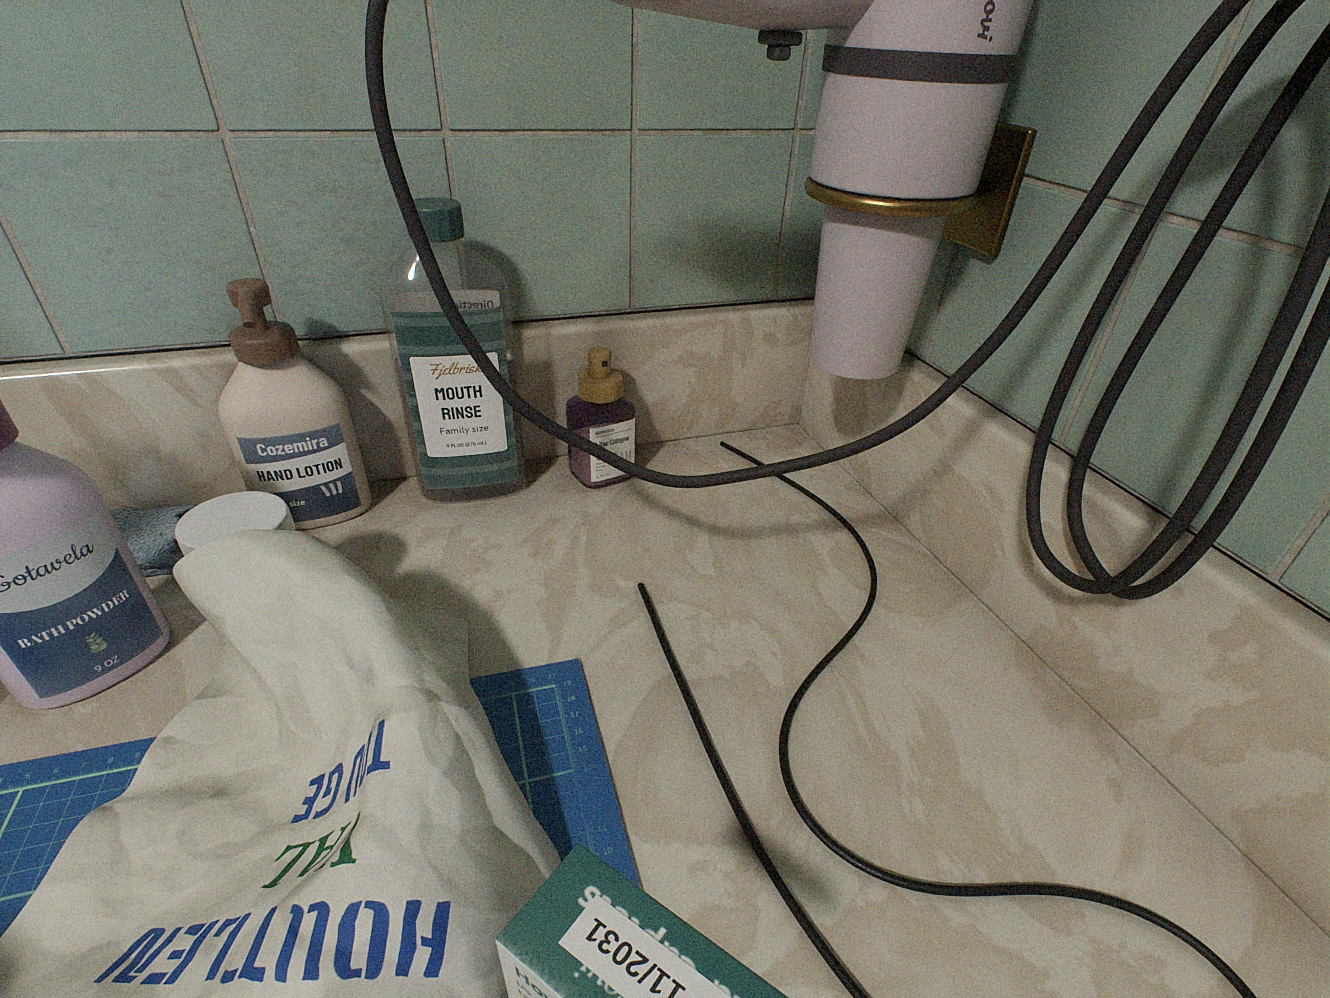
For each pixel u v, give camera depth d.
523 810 0.265
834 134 0.321
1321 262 0.201
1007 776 0.317
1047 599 0.364
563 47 0.392
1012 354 0.375
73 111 0.342
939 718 0.343
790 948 0.255
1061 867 0.284
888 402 0.461
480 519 0.461
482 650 0.367
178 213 0.378
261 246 0.399
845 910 0.267
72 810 0.284
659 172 0.447
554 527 0.457
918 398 0.433
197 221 0.383
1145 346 0.289
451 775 0.248
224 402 0.393
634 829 0.290
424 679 0.268
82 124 0.345
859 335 0.370
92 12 0.325
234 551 0.295
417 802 0.236
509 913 0.230
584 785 0.302
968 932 0.262
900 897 0.272
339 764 0.281
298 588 0.287
